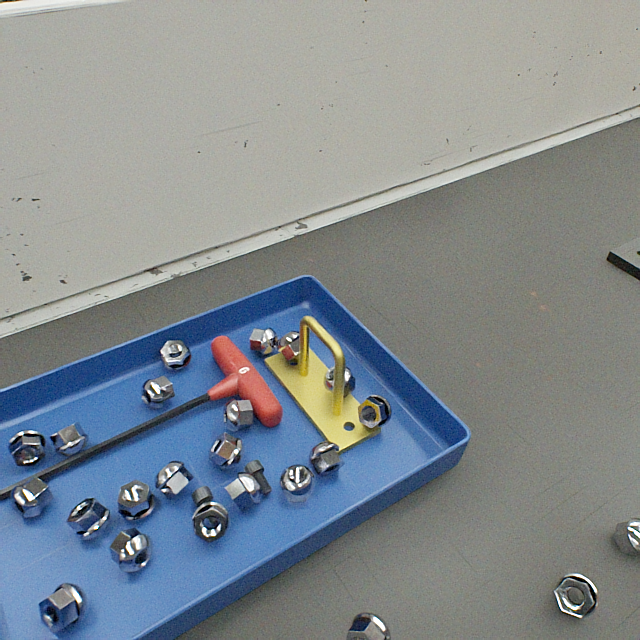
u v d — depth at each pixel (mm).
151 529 402
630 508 428
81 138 492
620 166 803
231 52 520
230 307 527
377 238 665
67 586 352
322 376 499
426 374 517
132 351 493
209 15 492
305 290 567
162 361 504
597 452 463
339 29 566
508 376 518
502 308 584
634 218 709
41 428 460
